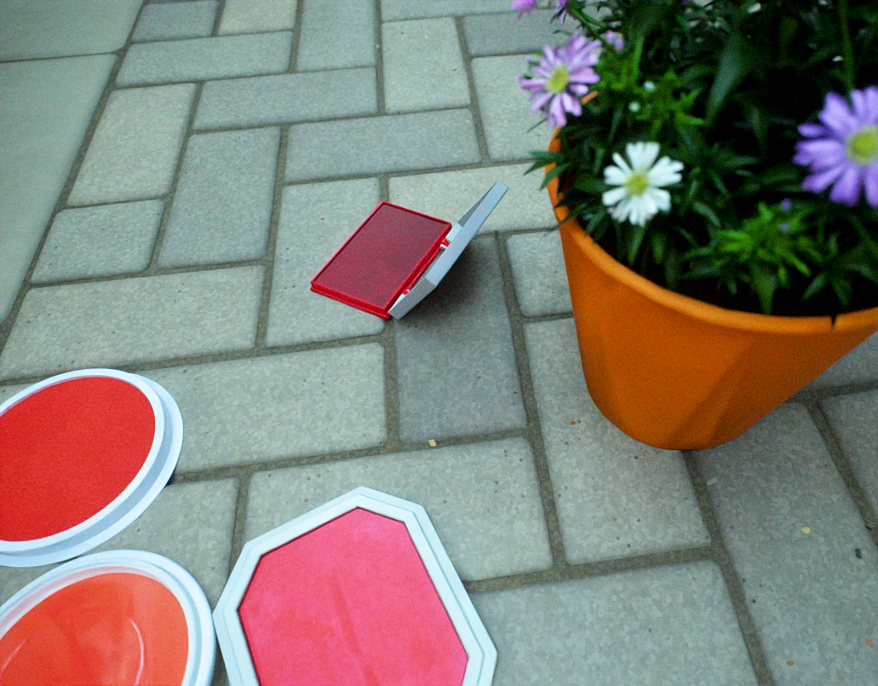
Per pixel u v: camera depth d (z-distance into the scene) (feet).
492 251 1.751
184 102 2.197
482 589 1.226
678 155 0.773
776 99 0.868
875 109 0.573
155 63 2.348
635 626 1.173
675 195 0.805
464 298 1.651
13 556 1.251
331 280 1.652
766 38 0.958
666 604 1.195
